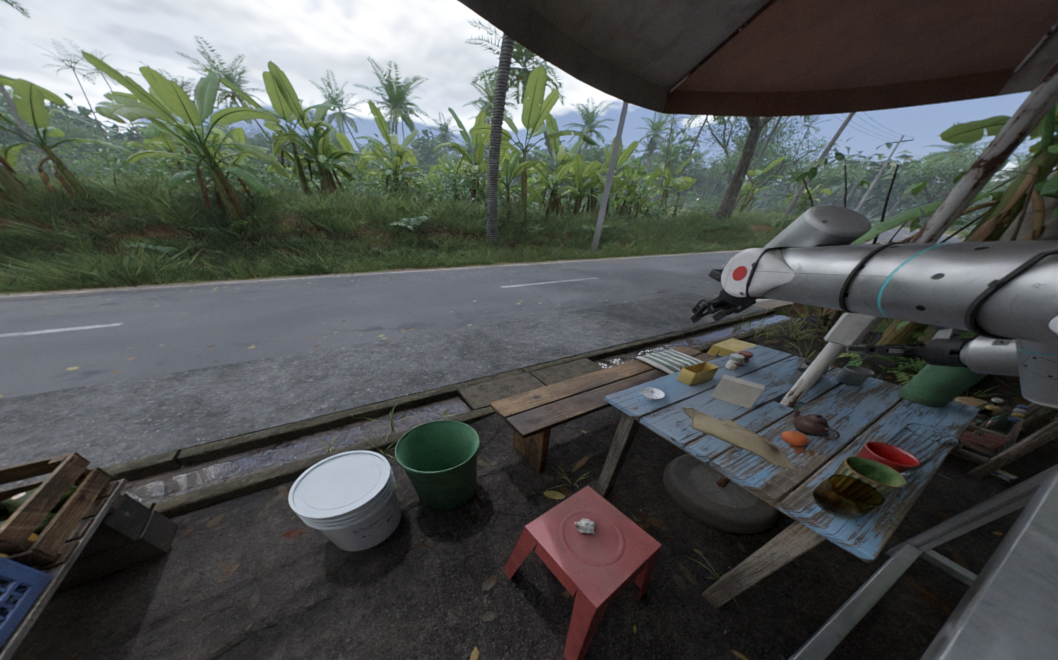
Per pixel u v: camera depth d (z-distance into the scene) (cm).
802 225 50.5
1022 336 25.4
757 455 75.7
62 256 540.6
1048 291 22.8
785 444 79.7
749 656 85.5
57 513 79.4
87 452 145.9
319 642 86.8
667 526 121.3
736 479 70.1
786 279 42.7
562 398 139.7
